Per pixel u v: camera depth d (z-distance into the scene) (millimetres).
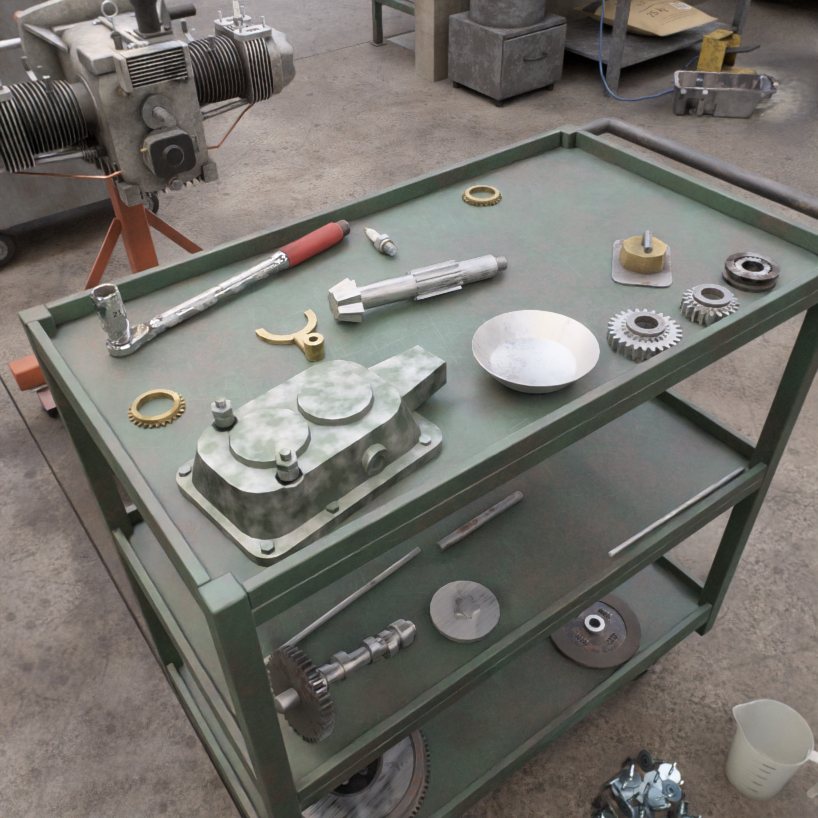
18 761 1472
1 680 1594
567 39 4030
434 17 3817
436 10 3803
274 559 658
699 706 1520
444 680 939
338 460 683
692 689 1546
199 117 1620
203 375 855
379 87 3975
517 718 1298
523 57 3635
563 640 1384
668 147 1219
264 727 733
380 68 4177
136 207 2004
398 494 721
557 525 1143
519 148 1219
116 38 1481
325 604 1052
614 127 1286
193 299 929
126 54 1422
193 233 2921
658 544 1094
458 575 1082
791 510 1876
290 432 689
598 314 924
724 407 2149
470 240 1056
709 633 1636
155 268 972
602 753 1456
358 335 903
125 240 2067
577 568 1086
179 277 991
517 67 3646
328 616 1030
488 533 1135
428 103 3806
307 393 728
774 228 1041
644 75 4008
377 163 3329
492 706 1314
